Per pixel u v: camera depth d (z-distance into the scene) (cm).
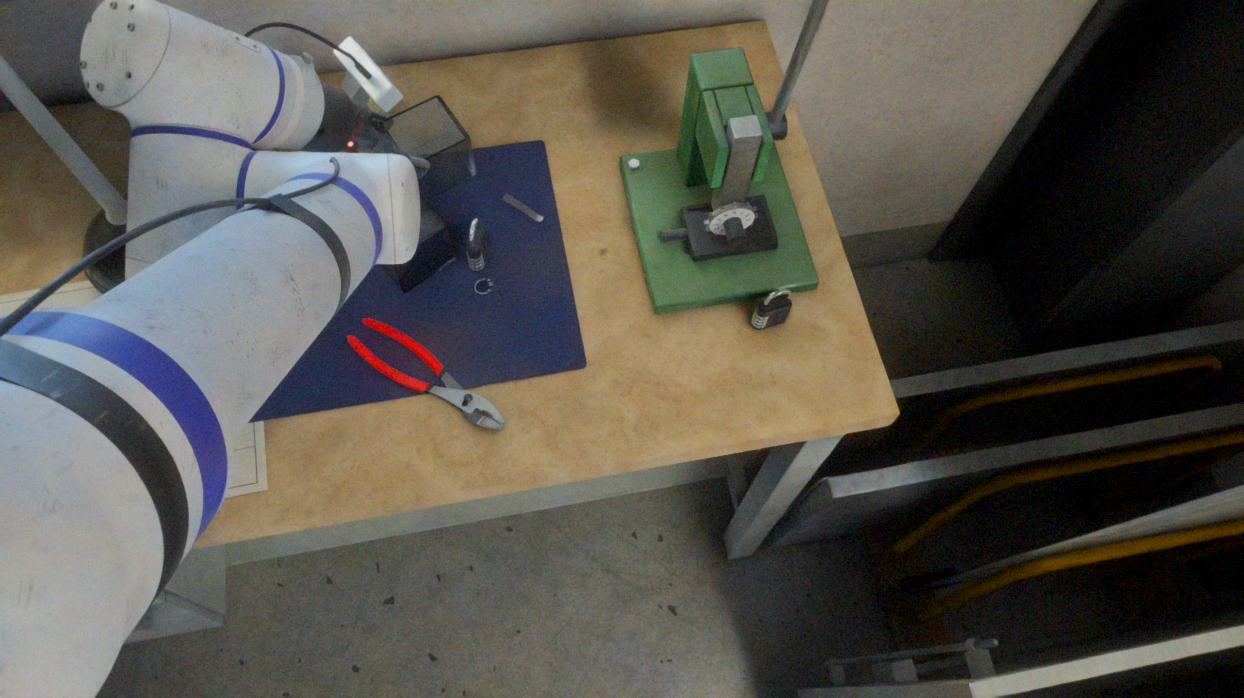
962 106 159.0
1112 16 142.1
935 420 148.9
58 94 117.7
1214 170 124.7
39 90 116.5
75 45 111.3
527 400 101.3
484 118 118.0
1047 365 138.9
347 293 66.1
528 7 119.7
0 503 27.4
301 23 114.9
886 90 150.7
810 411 102.0
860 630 174.3
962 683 94.1
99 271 102.5
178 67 76.7
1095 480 170.4
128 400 34.9
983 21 139.7
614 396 101.9
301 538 160.3
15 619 26.7
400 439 98.9
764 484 139.1
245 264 52.1
